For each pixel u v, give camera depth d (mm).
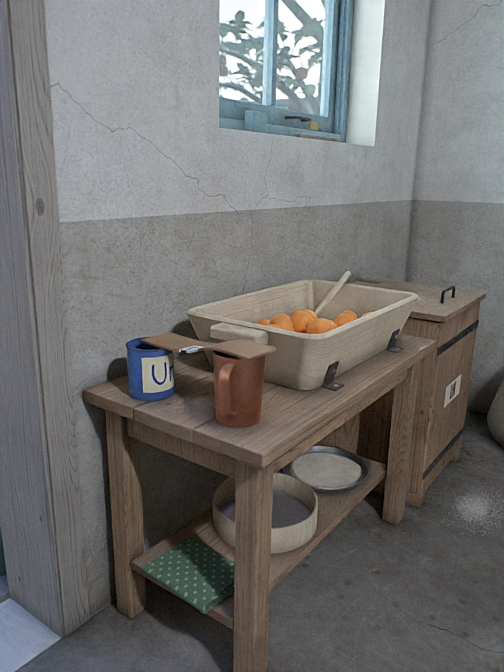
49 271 1044
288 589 1401
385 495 1665
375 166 2099
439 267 2462
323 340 1087
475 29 2179
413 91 2260
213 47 1298
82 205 1086
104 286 1165
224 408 940
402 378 1513
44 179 1002
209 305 1327
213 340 1247
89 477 1225
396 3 2004
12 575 1317
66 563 1205
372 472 1646
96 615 1307
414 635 1264
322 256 1892
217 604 1128
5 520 1276
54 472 1136
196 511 1568
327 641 1245
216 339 1168
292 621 1300
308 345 1090
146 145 1188
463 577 1452
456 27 2217
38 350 1060
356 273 2129
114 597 1358
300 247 1767
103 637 1245
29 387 1090
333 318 1623
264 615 1072
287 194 1655
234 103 1614
